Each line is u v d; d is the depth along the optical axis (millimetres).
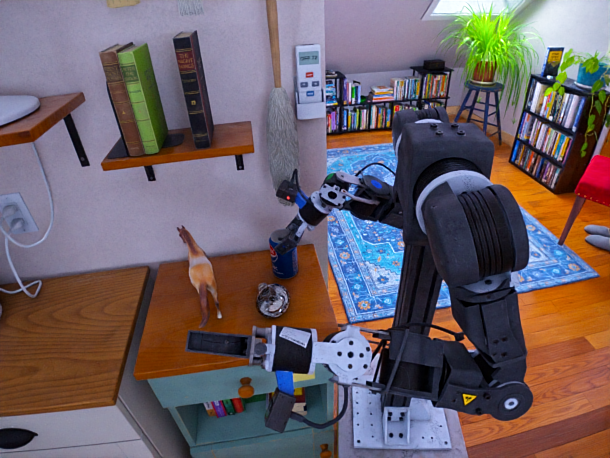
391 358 436
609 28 2206
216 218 940
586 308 1732
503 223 350
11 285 915
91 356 723
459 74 4035
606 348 1528
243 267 938
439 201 389
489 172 464
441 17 2963
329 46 3263
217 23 688
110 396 647
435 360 435
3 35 629
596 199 1869
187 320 797
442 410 905
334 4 2678
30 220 850
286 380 422
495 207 358
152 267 996
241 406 1001
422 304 645
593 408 1309
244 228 971
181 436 1032
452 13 2944
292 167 820
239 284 886
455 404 423
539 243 2176
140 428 766
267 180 902
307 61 732
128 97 613
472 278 373
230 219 949
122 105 614
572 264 1998
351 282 1988
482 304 394
